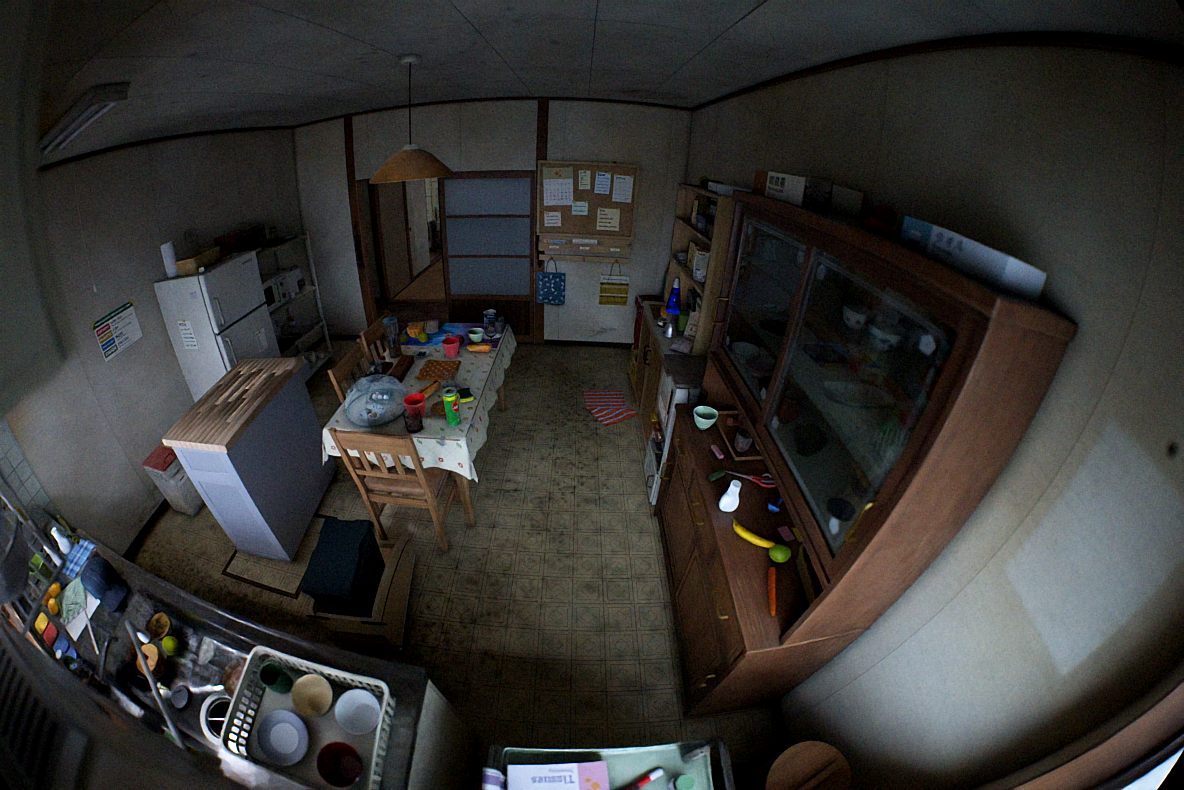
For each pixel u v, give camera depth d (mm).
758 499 1385
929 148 730
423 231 6223
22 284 76
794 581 1074
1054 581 363
